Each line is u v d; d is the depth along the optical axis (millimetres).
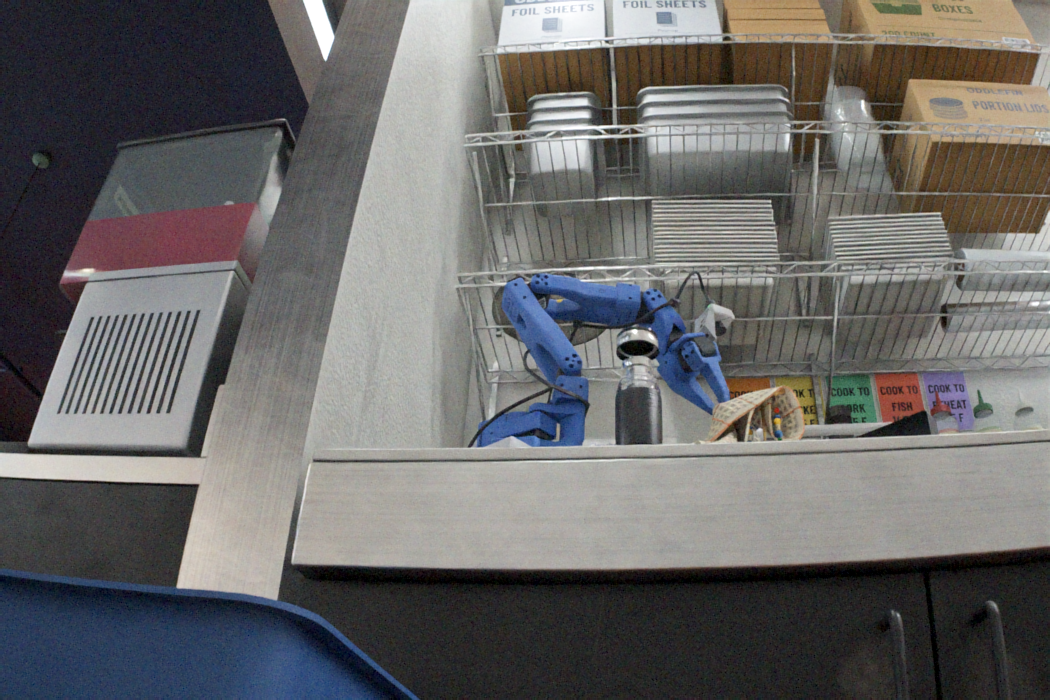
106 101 3496
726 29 1878
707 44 1769
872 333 1634
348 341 1084
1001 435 780
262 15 3139
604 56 1816
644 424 885
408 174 1378
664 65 1826
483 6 2074
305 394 969
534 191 1776
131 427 1024
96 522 933
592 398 1759
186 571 863
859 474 780
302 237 1107
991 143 1559
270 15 3140
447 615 782
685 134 1578
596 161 1797
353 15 1390
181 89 3453
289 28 2227
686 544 766
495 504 812
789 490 781
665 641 744
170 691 404
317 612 797
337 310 1047
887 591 738
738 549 757
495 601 784
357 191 1141
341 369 1056
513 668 747
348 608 796
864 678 698
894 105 1855
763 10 1812
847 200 1969
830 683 701
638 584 777
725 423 932
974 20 1739
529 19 1880
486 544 790
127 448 1011
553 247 1916
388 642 774
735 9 1822
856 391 1686
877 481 773
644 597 769
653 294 1032
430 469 840
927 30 1727
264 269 1085
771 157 1654
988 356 1674
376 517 819
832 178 2013
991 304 1595
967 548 723
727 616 749
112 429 1026
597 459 829
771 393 949
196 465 958
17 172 3865
